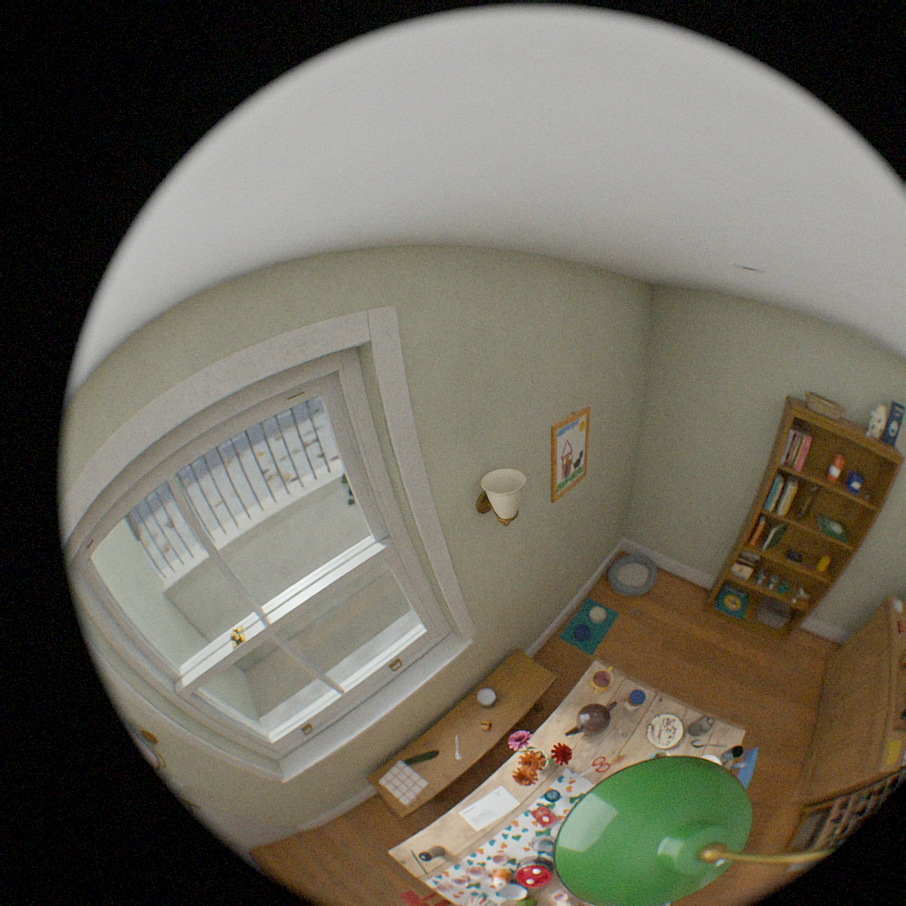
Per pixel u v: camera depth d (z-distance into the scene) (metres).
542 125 0.123
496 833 0.529
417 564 0.957
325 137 0.067
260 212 0.121
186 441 0.303
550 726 0.950
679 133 0.101
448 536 0.933
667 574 2.484
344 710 0.808
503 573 1.269
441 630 1.168
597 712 0.883
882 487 0.881
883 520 0.995
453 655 1.126
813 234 0.178
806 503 1.302
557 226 0.477
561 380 1.142
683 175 0.182
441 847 0.435
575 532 1.751
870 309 0.319
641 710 0.967
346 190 0.174
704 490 1.991
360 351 0.576
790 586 1.650
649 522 2.456
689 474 2.025
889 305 0.205
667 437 2.022
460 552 1.004
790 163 0.067
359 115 0.059
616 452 1.865
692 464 1.976
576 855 0.173
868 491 1.040
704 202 0.240
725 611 1.913
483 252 0.654
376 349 0.542
